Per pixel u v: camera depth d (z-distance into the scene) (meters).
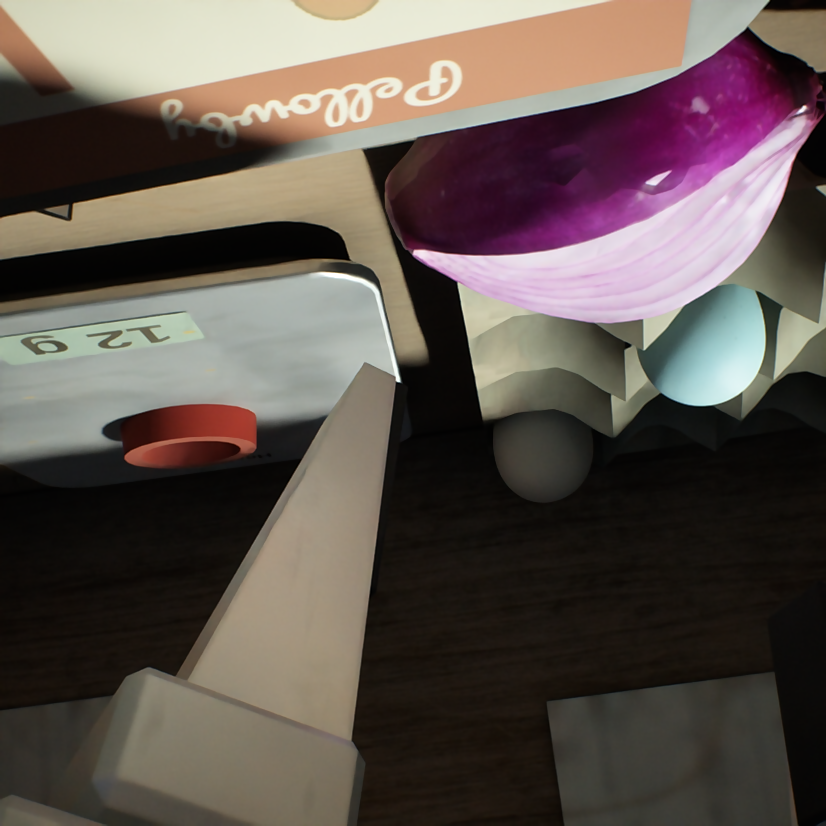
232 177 0.275
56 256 0.306
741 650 0.537
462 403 0.521
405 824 0.532
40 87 0.103
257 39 0.101
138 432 0.402
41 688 0.562
